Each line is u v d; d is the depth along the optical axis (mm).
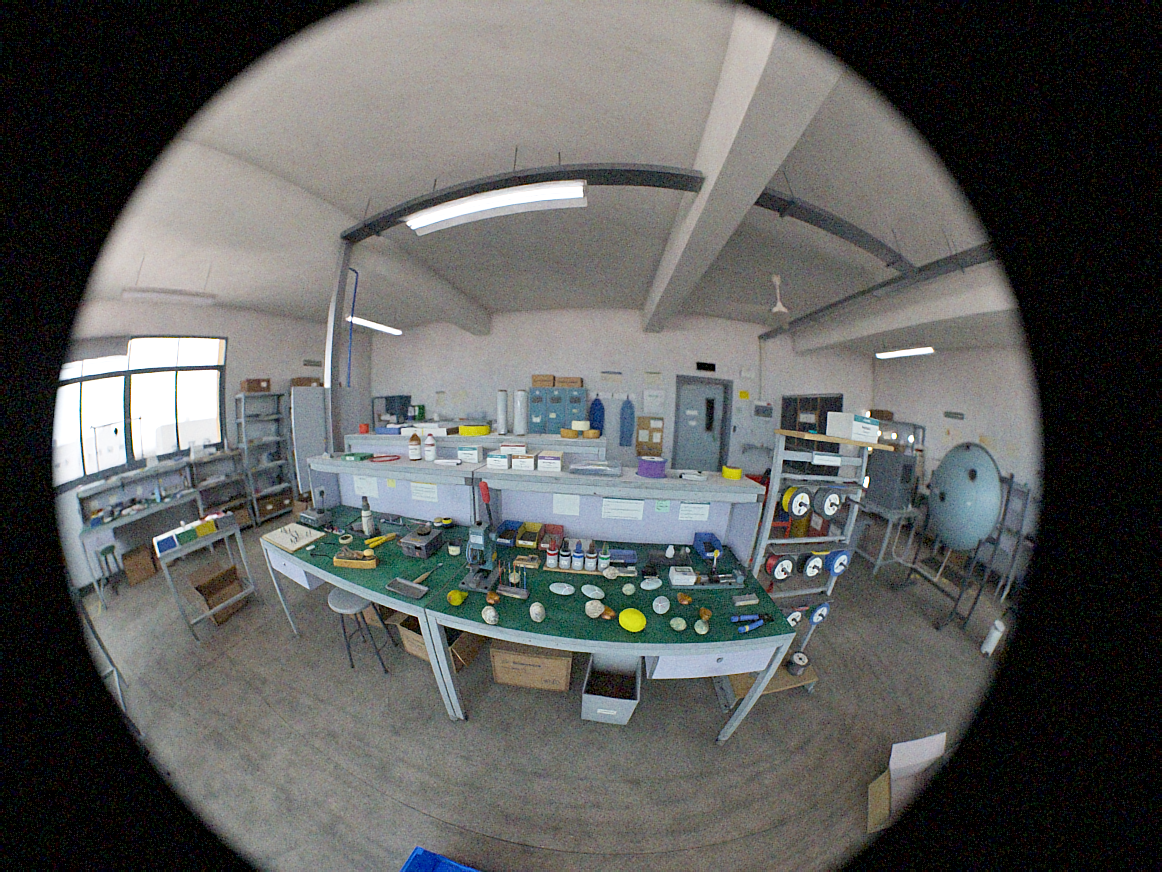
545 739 980
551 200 1313
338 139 648
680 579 1029
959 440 1207
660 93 557
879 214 555
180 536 808
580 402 4285
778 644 677
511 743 948
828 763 401
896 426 2784
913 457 1379
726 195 978
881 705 479
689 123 722
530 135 995
